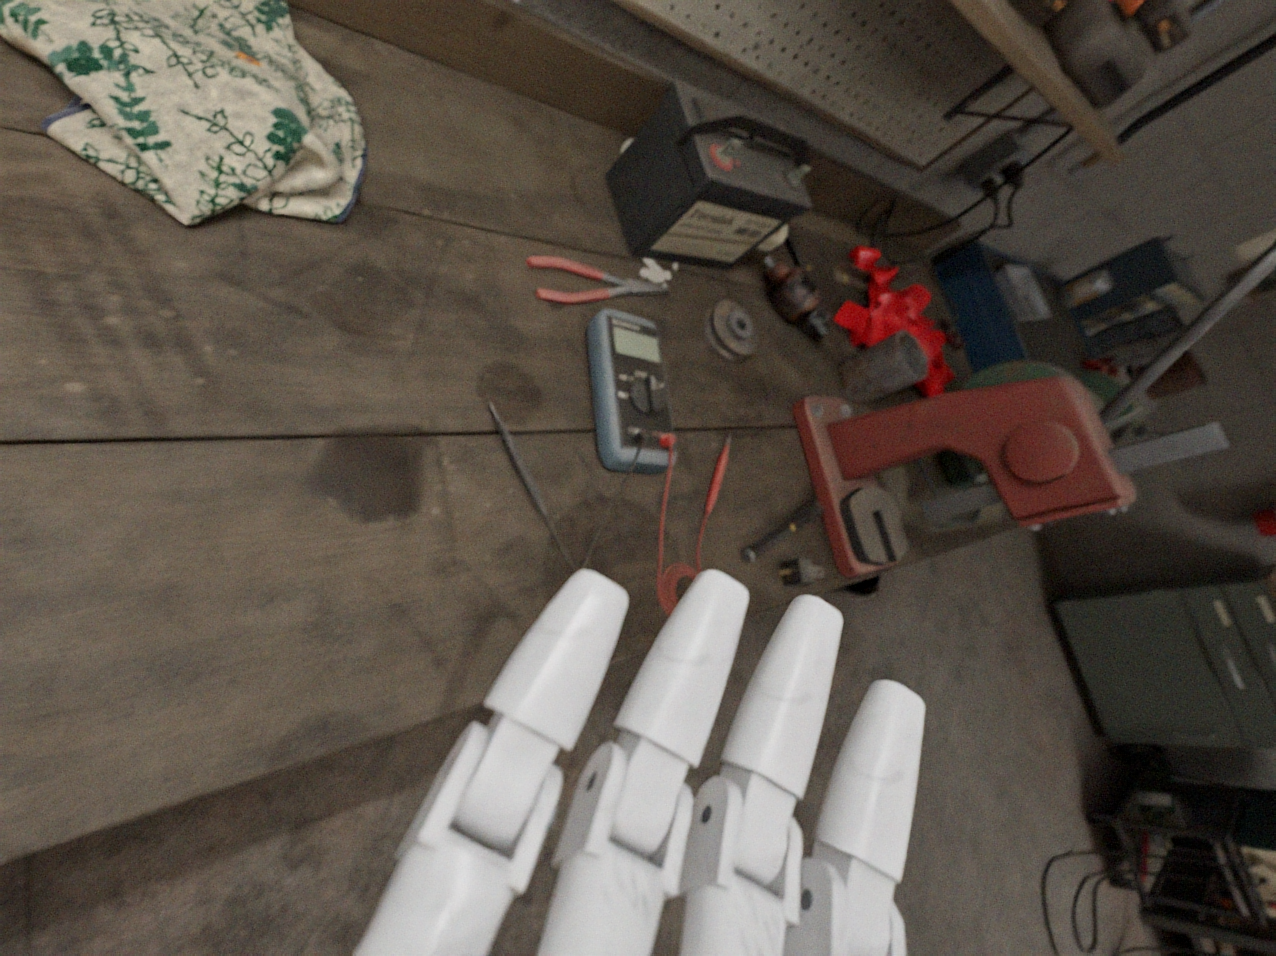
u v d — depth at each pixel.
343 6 0.570
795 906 0.083
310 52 0.557
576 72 0.701
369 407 0.482
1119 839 2.638
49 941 0.856
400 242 0.549
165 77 0.418
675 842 0.080
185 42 0.435
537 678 0.079
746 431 0.764
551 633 0.083
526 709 0.077
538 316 0.619
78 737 0.326
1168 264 1.735
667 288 0.747
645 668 0.093
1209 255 2.039
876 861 0.090
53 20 0.392
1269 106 1.213
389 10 0.584
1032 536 3.477
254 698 0.378
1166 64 1.009
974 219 1.383
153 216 0.432
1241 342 2.880
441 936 0.061
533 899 1.255
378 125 0.576
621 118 0.785
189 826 0.981
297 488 0.431
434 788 0.076
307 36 0.561
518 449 0.541
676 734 0.086
